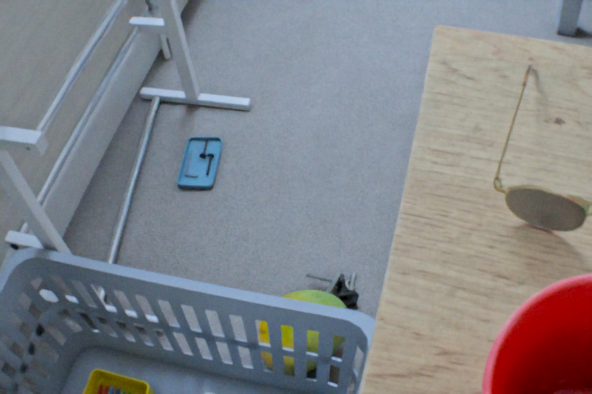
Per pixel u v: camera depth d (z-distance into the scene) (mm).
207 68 1610
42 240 1031
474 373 359
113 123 1500
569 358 319
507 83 484
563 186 426
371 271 1247
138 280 992
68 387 1153
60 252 1053
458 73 494
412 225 420
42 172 1278
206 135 1482
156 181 1419
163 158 1455
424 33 1617
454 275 397
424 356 368
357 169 1389
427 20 1645
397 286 396
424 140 459
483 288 389
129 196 1381
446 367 363
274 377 1104
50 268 1043
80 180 1397
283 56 1610
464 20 1636
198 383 1142
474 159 446
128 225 1359
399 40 1609
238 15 1719
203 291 968
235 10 1733
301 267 1266
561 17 1538
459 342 371
